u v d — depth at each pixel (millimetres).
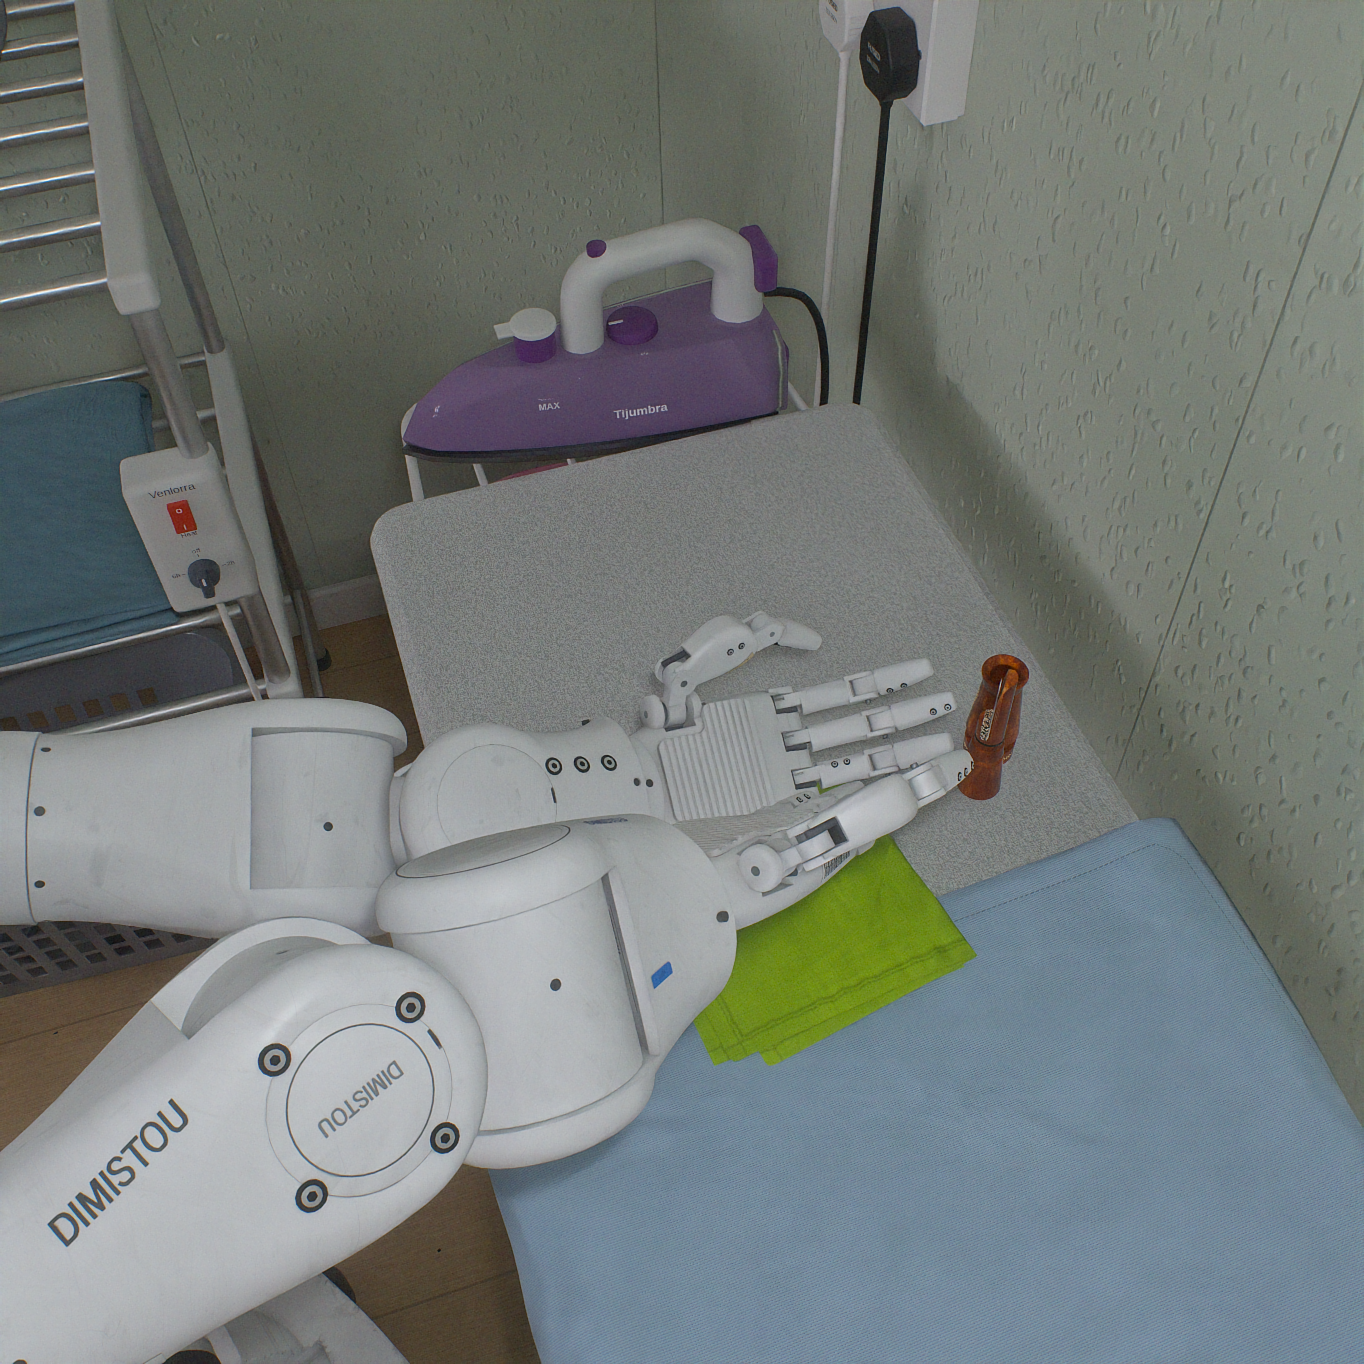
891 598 925
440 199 1679
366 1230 406
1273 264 698
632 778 655
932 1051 723
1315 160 652
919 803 547
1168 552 858
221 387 1593
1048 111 860
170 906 577
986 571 1122
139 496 1089
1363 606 700
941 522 971
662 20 1578
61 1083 1664
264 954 454
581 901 459
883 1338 636
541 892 444
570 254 1790
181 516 1107
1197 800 901
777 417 1045
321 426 1862
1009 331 981
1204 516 812
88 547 1403
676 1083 715
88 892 572
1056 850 799
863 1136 695
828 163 1219
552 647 905
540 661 898
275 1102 393
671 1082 715
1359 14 604
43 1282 374
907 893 777
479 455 1041
